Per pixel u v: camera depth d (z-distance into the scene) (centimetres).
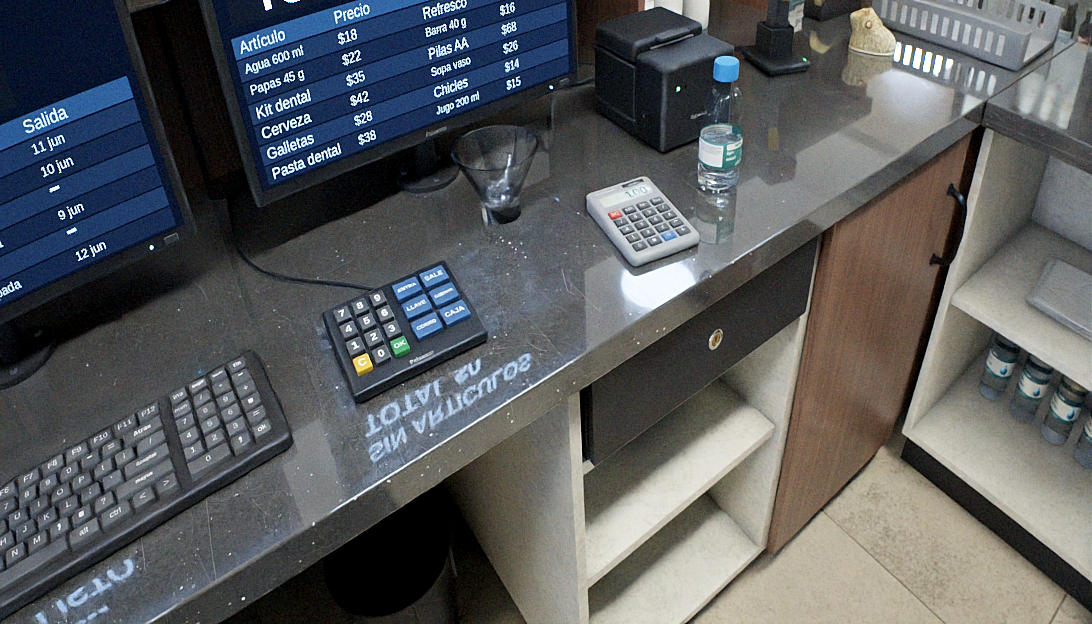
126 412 66.9
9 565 50.9
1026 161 130.5
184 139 100.7
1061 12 124.1
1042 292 126.9
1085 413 147.4
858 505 150.3
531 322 73.3
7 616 49.2
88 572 52.7
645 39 99.0
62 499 55.8
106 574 52.5
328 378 68.8
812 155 97.2
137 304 81.2
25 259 66.2
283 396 67.3
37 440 64.4
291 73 76.8
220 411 63.3
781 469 120.7
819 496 134.8
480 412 63.8
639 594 125.5
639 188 89.3
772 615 133.0
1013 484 135.5
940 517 145.7
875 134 101.2
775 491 123.9
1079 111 105.0
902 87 114.1
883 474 155.9
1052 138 101.0
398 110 87.0
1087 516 127.4
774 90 115.6
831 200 88.0
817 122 105.3
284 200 98.2
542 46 96.6
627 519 103.2
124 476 58.2
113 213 70.4
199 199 100.8
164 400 64.9
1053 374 154.8
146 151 70.2
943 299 131.6
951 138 105.3
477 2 87.7
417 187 96.3
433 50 86.6
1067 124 101.4
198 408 63.6
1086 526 125.8
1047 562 130.7
